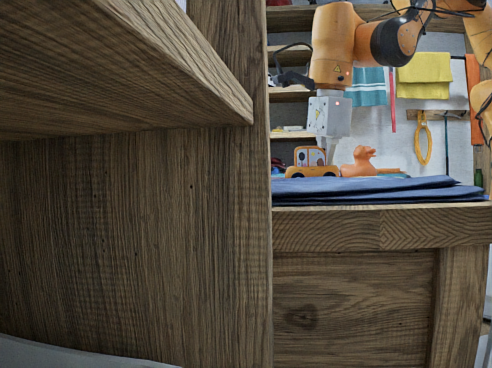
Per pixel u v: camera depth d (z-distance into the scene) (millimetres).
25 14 72
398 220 371
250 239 339
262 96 332
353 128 3162
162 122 290
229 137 337
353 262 408
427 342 398
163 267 350
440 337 379
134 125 300
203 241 344
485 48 938
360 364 412
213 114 257
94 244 359
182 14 131
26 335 378
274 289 421
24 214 369
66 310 368
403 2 829
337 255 410
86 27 87
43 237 367
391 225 372
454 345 377
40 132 306
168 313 352
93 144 355
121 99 186
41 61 109
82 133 338
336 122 759
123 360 308
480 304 371
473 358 374
